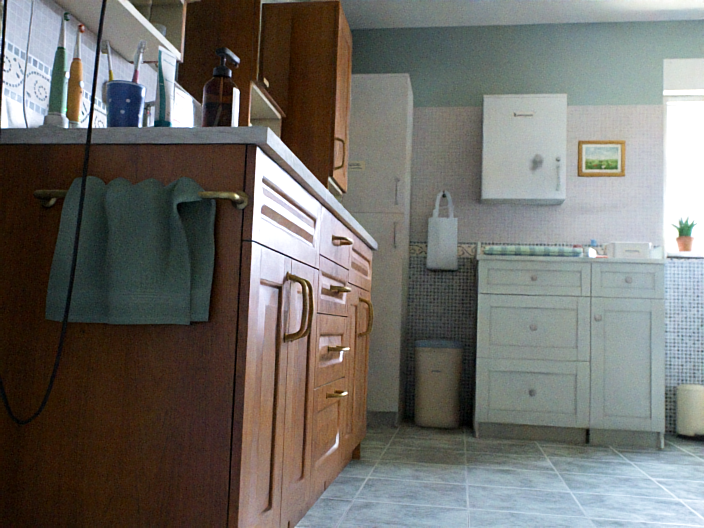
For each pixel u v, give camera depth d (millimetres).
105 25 1668
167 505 1225
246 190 1257
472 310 4203
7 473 1275
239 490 1210
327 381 1993
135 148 1294
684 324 4019
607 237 4125
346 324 2301
